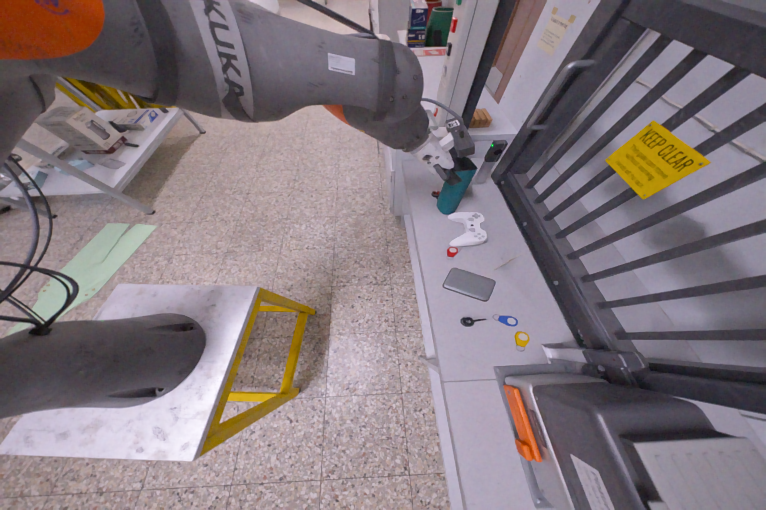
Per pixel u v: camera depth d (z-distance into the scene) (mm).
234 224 1384
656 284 548
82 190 1235
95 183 1151
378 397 892
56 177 1298
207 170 1668
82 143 1337
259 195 1518
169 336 463
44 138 1930
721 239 285
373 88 282
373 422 850
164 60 198
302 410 873
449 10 1383
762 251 392
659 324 523
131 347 398
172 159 1746
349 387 912
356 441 821
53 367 299
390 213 1290
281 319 1064
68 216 1438
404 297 1115
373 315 1069
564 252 532
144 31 183
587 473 277
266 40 227
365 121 350
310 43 239
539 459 350
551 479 337
